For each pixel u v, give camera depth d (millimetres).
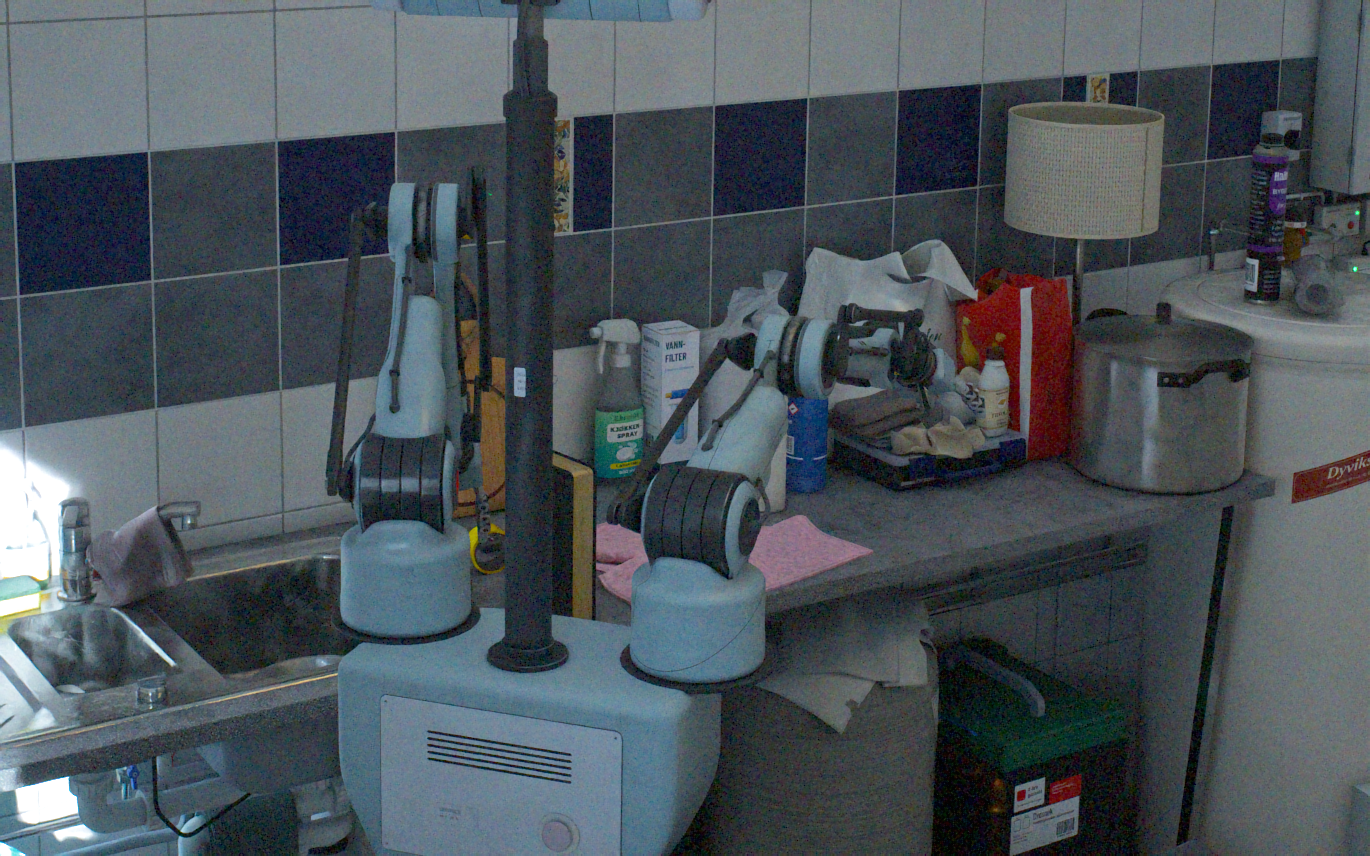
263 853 3257
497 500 3629
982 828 3965
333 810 3342
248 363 3434
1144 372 3741
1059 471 3892
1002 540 3539
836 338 2706
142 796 3122
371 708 2458
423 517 2513
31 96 3182
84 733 2783
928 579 4287
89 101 3230
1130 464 3779
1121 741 4054
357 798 2484
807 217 3984
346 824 3359
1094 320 3976
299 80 3405
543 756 2399
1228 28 4494
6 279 3205
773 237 3950
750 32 3851
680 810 2391
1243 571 4021
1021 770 3926
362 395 3551
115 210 3278
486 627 2559
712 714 2475
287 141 3410
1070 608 4514
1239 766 4079
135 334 3326
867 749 3548
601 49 3691
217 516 3447
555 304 3723
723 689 2400
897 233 4105
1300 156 4673
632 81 3735
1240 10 4504
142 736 2778
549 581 2451
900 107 4061
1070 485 3817
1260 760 4058
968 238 4202
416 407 2560
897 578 3423
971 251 4212
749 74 3864
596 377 3791
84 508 3198
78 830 3405
